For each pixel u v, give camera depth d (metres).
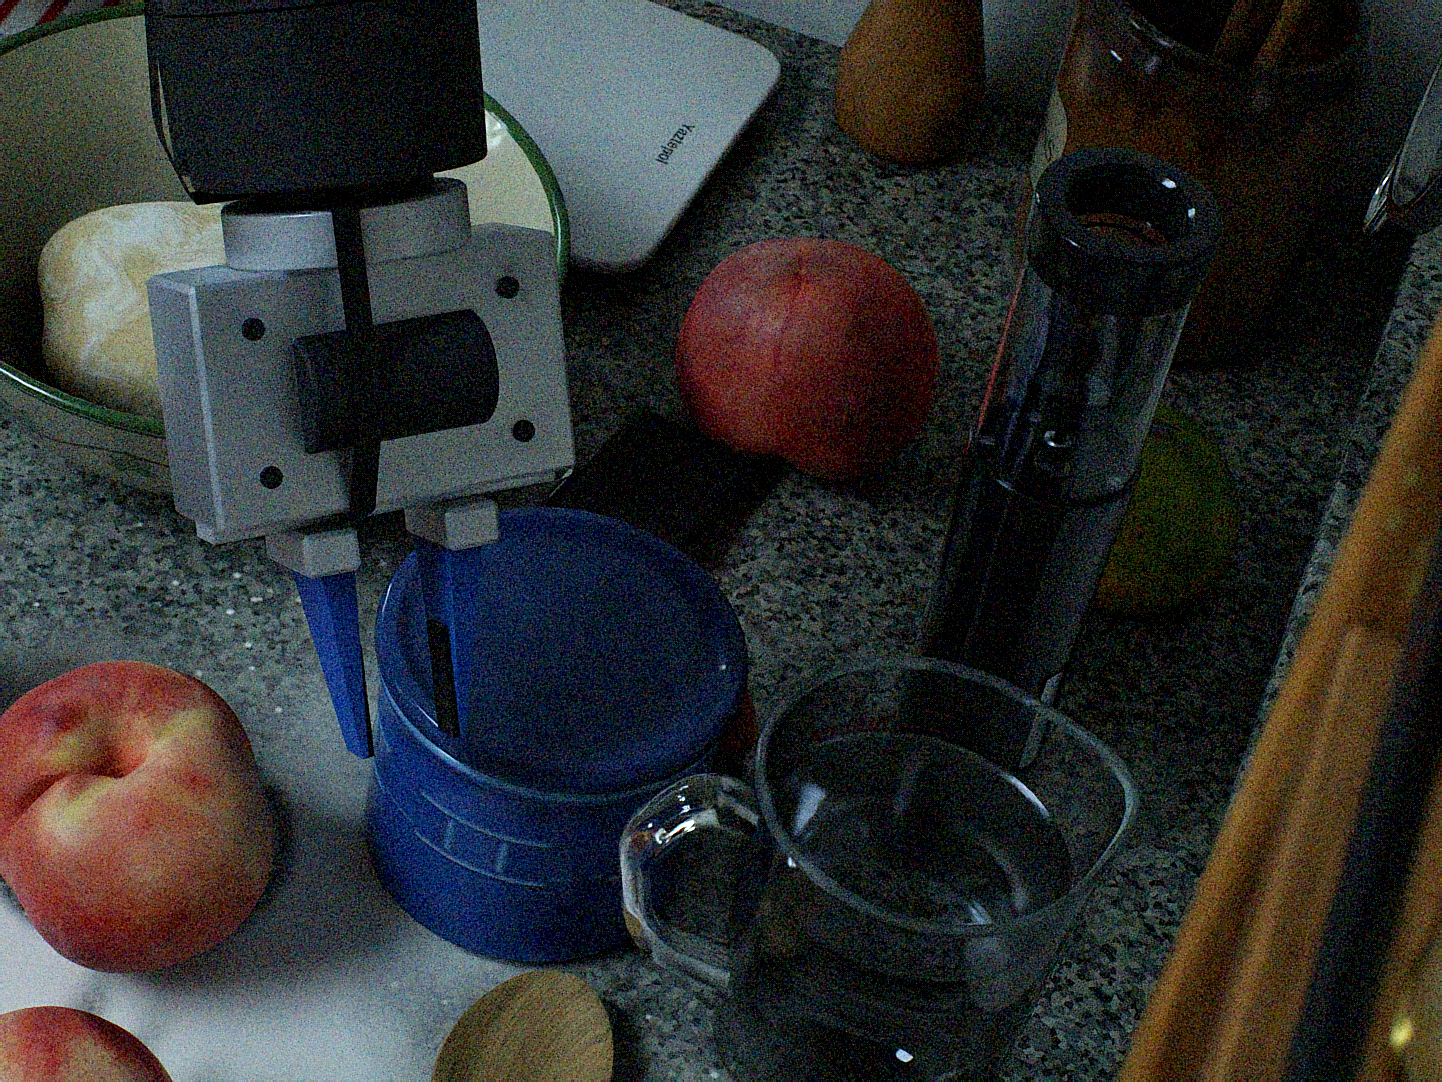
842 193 1.336
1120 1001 1.049
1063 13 1.378
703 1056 1.010
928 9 1.309
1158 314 0.920
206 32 0.854
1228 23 1.192
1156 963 1.063
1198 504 1.143
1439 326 0.338
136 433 1.054
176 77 0.875
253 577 1.132
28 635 1.097
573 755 0.966
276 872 1.039
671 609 1.016
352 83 0.847
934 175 1.354
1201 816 1.113
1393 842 0.288
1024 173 1.363
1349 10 1.236
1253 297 1.262
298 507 0.876
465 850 0.992
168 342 0.882
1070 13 1.377
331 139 0.849
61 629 1.102
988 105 1.395
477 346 0.879
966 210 1.340
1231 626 1.183
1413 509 0.349
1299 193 1.231
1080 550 0.982
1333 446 1.264
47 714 0.971
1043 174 0.929
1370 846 0.288
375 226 0.862
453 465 0.893
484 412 0.885
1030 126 1.388
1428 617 0.311
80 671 0.992
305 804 1.061
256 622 1.116
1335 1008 0.274
